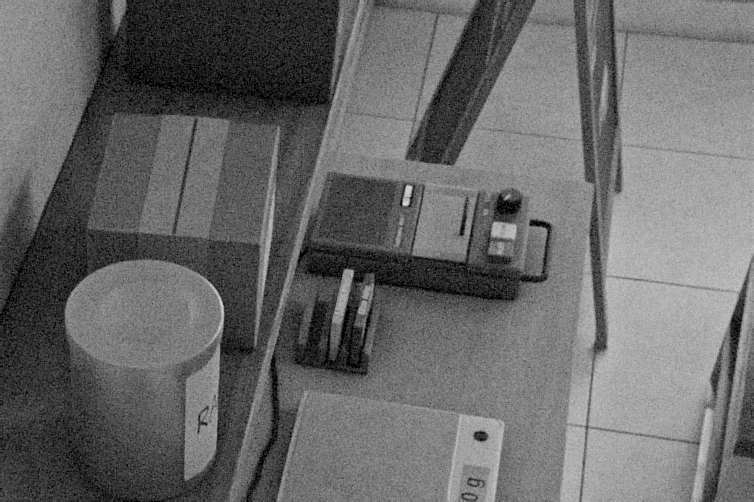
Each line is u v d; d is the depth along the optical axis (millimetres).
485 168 3825
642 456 3251
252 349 1225
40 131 1287
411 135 3910
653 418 3316
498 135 3901
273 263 1289
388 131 3918
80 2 1346
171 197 1183
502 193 2234
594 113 3097
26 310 1257
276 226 1317
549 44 4125
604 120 3383
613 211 3721
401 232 2216
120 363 1039
